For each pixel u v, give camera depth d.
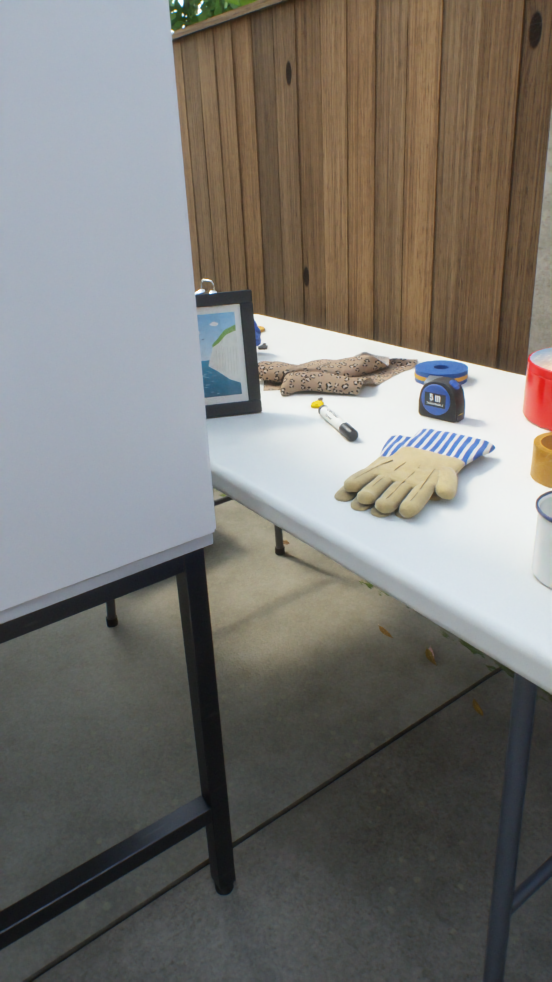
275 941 1.121
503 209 1.404
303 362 1.541
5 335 0.701
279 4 1.772
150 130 0.721
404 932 1.120
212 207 2.273
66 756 1.503
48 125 0.666
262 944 1.118
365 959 1.087
